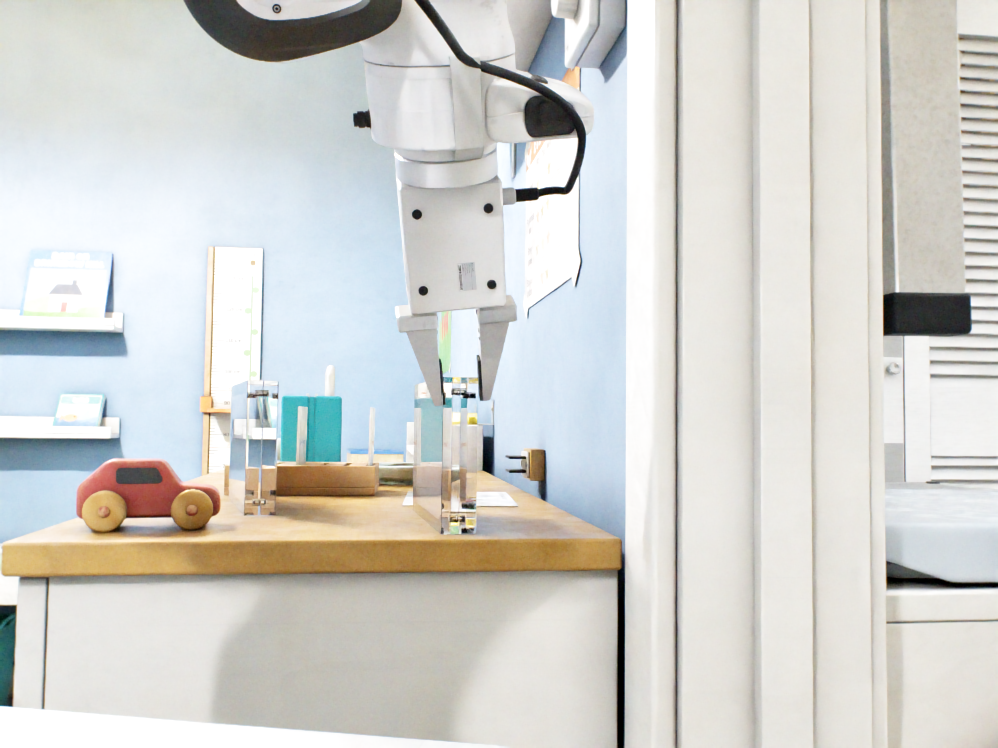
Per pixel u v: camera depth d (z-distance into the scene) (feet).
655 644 1.770
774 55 1.792
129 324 9.301
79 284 9.118
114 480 2.016
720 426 1.780
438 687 1.957
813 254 1.824
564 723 1.989
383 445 9.581
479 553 1.944
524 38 3.393
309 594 1.931
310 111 9.655
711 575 1.762
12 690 8.937
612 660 2.010
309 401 3.551
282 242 9.548
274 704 1.910
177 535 1.947
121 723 1.335
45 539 1.861
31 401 9.138
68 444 9.165
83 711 1.860
